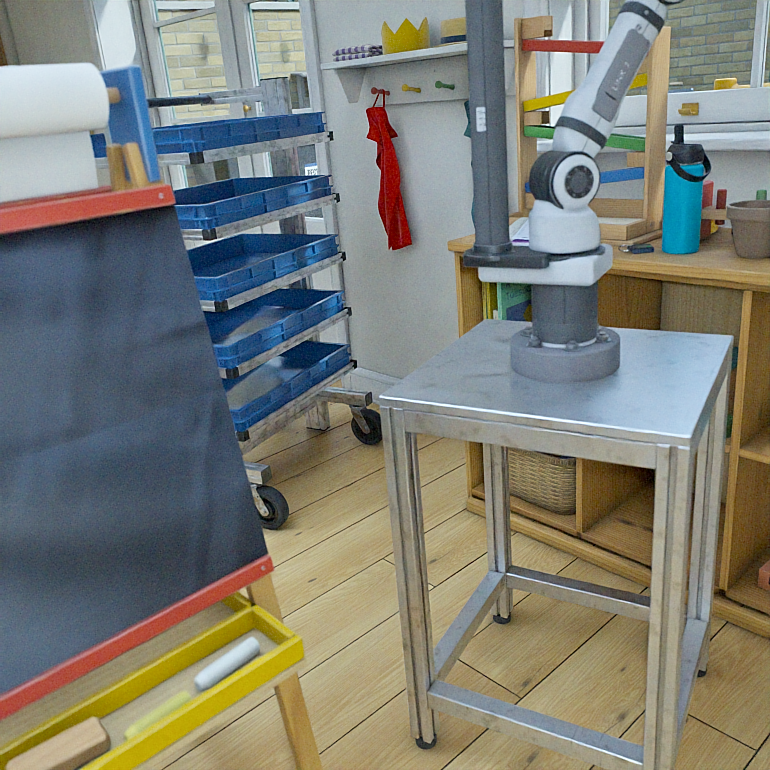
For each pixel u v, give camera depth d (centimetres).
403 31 216.4
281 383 226.5
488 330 143.8
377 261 277.6
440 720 147.0
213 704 89.7
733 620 164.4
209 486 99.7
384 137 246.6
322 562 200.8
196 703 88.1
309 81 273.0
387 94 245.6
